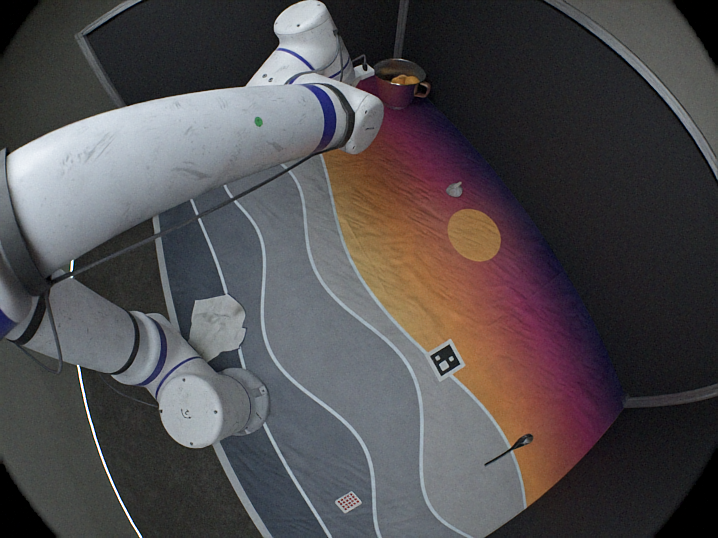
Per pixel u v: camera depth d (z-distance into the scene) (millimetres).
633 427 532
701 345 348
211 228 921
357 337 795
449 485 624
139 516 953
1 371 560
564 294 846
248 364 756
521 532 469
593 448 614
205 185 220
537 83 656
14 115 772
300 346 781
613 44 348
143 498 1023
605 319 745
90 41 473
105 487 932
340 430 693
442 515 584
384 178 1007
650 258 519
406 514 591
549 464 624
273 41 903
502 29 644
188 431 434
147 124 154
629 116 433
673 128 321
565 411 690
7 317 78
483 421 697
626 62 356
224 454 649
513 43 644
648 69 296
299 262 879
